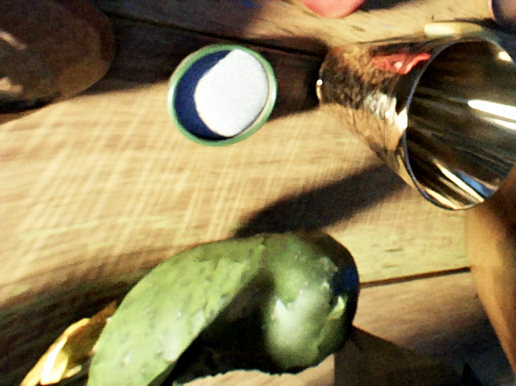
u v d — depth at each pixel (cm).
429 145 26.1
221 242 21.6
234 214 28.0
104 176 24.1
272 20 29.7
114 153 24.3
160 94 25.6
